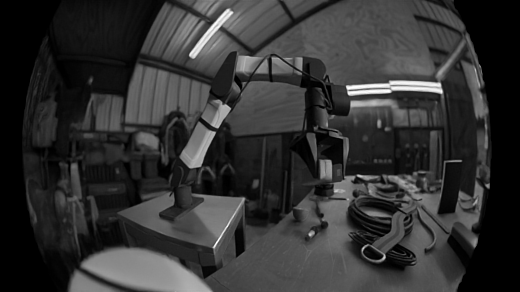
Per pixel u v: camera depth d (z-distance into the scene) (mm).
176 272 72
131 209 342
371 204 437
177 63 2703
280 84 2718
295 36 2482
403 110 1417
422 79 1095
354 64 1872
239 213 497
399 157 1480
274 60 356
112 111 1680
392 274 125
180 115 2253
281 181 2621
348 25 1826
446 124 777
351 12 1733
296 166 2543
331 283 171
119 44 789
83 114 634
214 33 2382
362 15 1612
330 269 206
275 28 2648
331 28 2033
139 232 277
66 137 458
